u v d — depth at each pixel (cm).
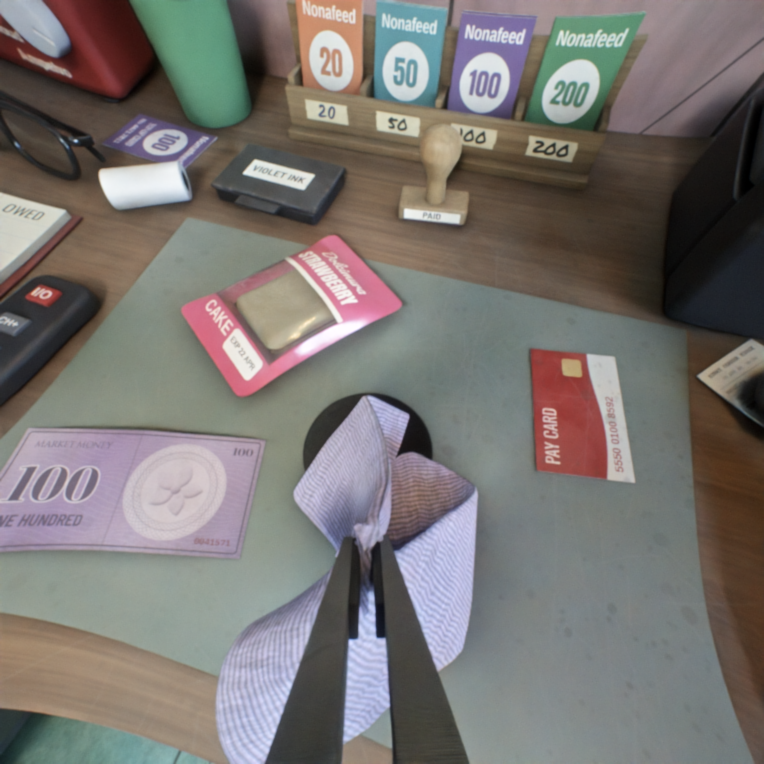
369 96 37.6
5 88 42.7
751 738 19.4
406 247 33.6
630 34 31.4
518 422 25.9
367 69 37.3
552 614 20.8
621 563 21.9
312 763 5.4
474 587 21.4
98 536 22.2
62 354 28.6
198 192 36.8
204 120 40.7
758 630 21.0
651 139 40.2
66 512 23.0
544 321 29.7
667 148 39.4
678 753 18.8
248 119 42.3
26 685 20.1
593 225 34.7
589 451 24.8
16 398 27.0
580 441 25.2
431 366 27.9
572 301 30.7
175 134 40.8
